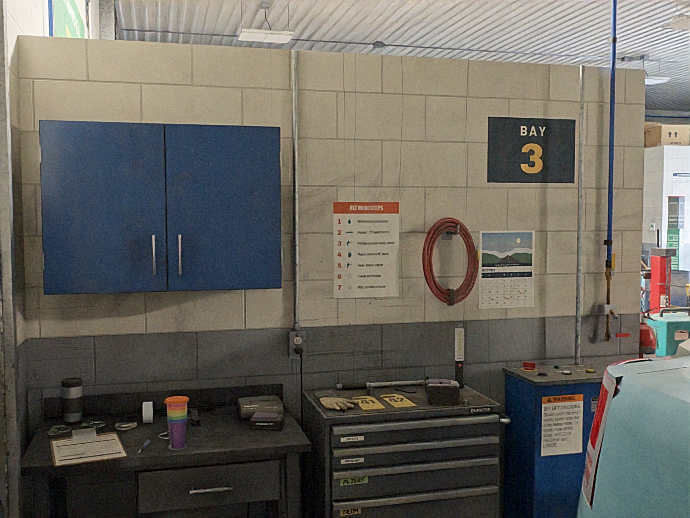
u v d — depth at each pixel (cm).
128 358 298.7
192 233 270.3
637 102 351.2
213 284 273.4
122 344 297.8
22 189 284.8
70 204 259.1
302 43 1069.1
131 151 263.2
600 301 352.6
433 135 326.1
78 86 287.7
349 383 313.9
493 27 980.1
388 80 319.3
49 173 256.7
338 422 273.1
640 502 119.2
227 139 271.5
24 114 283.4
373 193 320.7
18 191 277.2
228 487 250.2
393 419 278.6
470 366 337.4
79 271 261.2
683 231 1078.1
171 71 296.2
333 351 320.4
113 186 262.3
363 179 319.2
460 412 285.4
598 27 980.2
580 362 351.8
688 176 1224.8
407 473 280.9
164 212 267.4
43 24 349.1
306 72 310.1
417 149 324.6
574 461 316.4
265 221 276.9
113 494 300.5
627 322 357.1
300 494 320.6
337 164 315.9
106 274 263.6
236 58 302.4
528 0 857.5
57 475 240.5
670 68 1247.8
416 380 331.1
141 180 264.6
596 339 353.3
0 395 207.1
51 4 350.7
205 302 305.2
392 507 280.2
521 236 339.9
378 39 1037.5
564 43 1064.3
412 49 1109.3
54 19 384.7
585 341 351.8
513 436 329.5
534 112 337.8
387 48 1093.6
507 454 335.5
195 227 270.5
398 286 326.1
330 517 280.5
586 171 346.5
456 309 333.9
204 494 252.2
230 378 309.7
